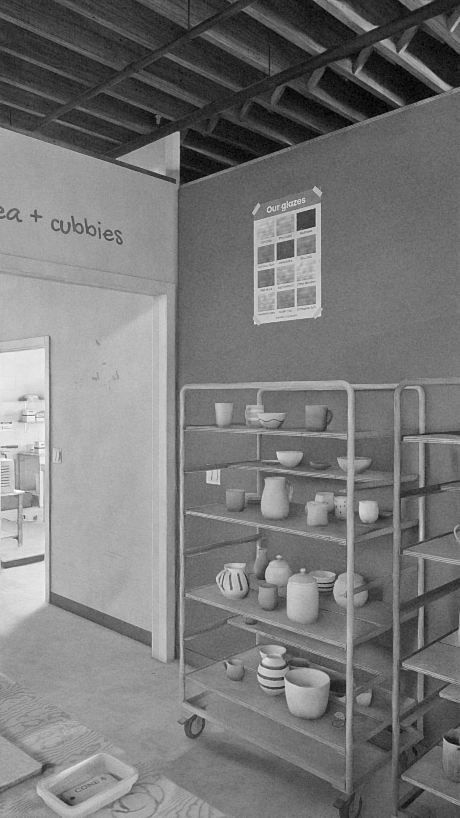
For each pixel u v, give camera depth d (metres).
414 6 2.843
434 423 2.827
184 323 3.981
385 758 2.588
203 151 4.557
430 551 2.229
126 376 4.404
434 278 2.822
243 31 3.243
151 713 3.342
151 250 3.871
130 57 3.411
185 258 3.970
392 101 3.758
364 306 3.073
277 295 3.451
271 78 3.249
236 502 2.996
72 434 4.889
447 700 2.795
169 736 3.114
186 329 3.969
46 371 5.128
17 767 1.245
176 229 4.012
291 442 3.393
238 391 3.662
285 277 3.411
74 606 4.886
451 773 2.212
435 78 3.542
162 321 3.974
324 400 3.241
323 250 3.238
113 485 4.522
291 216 3.379
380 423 3.017
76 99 3.510
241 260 3.637
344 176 3.147
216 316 3.782
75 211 3.490
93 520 4.700
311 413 2.594
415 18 2.699
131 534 4.379
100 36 3.274
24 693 1.593
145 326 4.253
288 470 2.978
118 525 4.484
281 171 3.426
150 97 3.858
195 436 3.919
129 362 4.379
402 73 3.828
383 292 3.000
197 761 2.899
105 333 4.575
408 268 2.909
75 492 4.867
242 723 3.240
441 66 3.592
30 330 5.327
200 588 3.139
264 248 3.513
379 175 3.010
